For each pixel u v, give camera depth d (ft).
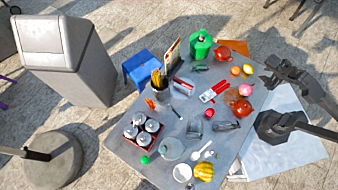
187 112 3.278
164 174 2.873
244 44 4.713
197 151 2.993
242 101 3.080
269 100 3.615
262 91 3.365
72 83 3.900
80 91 4.261
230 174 3.994
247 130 3.085
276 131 3.091
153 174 2.882
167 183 2.816
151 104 3.201
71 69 3.340
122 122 3.264
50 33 3.062
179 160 2.950
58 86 4.143
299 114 3.281
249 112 3.031
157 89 3.230
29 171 4.273
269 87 2.509
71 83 3.906
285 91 3.676
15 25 3.074
